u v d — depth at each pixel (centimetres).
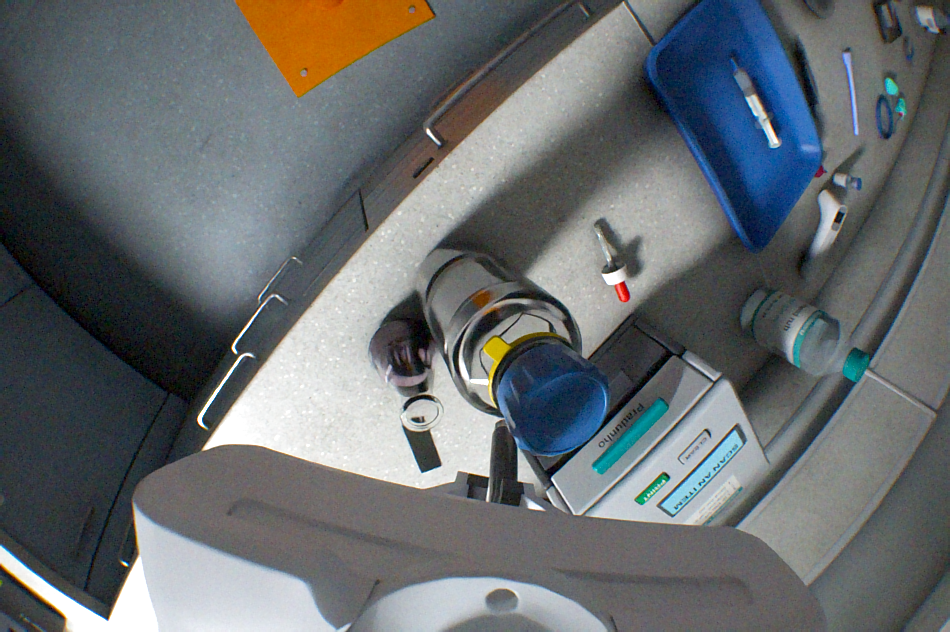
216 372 97.1
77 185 79.3
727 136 40.7
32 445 49.8
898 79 49.4
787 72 36.8
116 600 38.8
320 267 59.7
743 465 40.4
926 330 39.5
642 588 9.2
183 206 96.4
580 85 33.8
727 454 37.4
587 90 34.2
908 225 50.4
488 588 7.0
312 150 104.0
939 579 22.6
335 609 6.3
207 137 91.8
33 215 74.2
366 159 110.1
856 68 44.1
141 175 87.9
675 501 37.4
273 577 6.2
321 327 35.2
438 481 46.9
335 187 110.3
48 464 51.6
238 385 53.1
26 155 65.2
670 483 35.7
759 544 11.3
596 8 51.6
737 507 51.7
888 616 25.8
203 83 85.1
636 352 41.8
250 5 79.6
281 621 6.2
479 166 34.1
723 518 52.2
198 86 84.9
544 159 35.7
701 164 39.3
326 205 111.5
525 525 11.8
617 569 9.7
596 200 39.0
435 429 43.6
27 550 32.4
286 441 38.3
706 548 11.1
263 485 10.6
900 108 50.1
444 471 46.5
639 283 44.8
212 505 8.5
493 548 10.2
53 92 62.5
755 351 58.5
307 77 94.2
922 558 26.7
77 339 81.8
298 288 64.2
